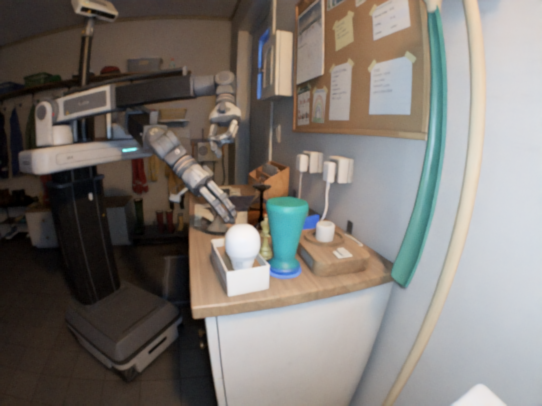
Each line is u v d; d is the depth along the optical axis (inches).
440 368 14.12
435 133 13.78
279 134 46.04
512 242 10.04
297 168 32.25
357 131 23.13
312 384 20.95
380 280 18.38
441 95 12.76
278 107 46.00
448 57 12.76
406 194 18.58
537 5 5.16
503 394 8.31
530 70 7.37
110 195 101.16
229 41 97.30
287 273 17.99
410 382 16.83
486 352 10.66
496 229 11.14
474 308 12.26
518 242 9.64
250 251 15.59
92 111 27.56
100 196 43.92
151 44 88.46
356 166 24.92
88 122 36.56
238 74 82.35
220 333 16.04
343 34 23.19
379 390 20.62
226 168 113.25
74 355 40.18
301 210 16.63
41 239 81.62
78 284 41.30
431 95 13.31
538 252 8.30
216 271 18.64
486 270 11.71
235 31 86.24
